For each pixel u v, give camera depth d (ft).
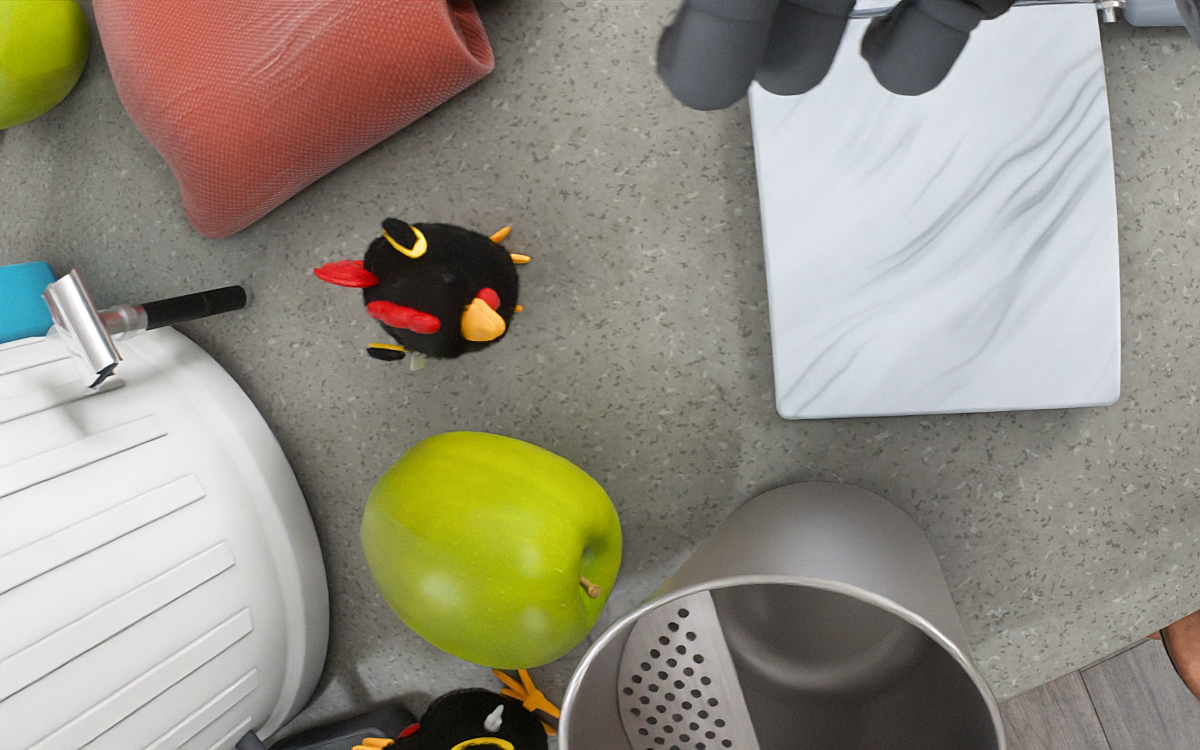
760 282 1.065
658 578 1.188
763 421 1.098
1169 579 0.953
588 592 1.001
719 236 1.071
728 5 0.269
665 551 1.177
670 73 0.294
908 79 0.332
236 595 1.180
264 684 1.261
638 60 1.060
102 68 1.363
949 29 0.314
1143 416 0.935
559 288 1.154
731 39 0.277
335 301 1.276
